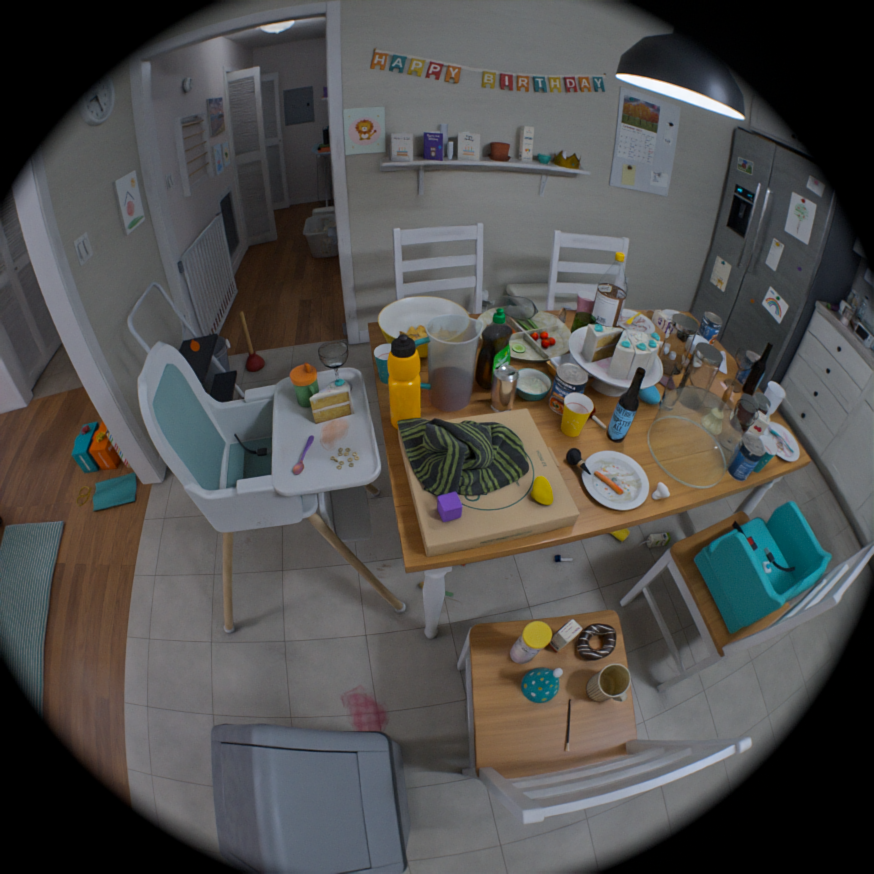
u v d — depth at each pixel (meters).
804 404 1.934
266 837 0.370
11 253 1.956
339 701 1.247
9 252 1.922
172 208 2.041
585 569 1.602
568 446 1.062
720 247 2.285
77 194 1.044
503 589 1.560
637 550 1.646
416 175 1.956
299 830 0.408
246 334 2.339
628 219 2.262
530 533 0.875
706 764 0.378
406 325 1.395
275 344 2.677
